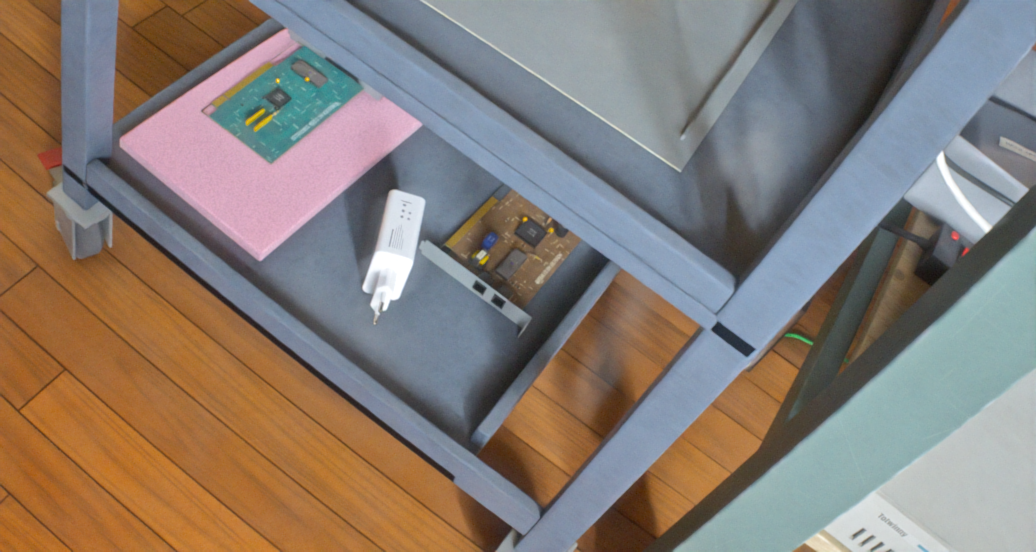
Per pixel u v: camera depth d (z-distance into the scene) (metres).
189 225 0.859
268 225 0.870
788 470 0.678
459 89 0.569
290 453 0.931
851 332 0.927
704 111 0.657
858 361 0.656
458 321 0.889
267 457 0.921
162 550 0.840
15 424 0.858
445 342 0.873
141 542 0.837
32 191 1.000
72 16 0.720
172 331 0.963
